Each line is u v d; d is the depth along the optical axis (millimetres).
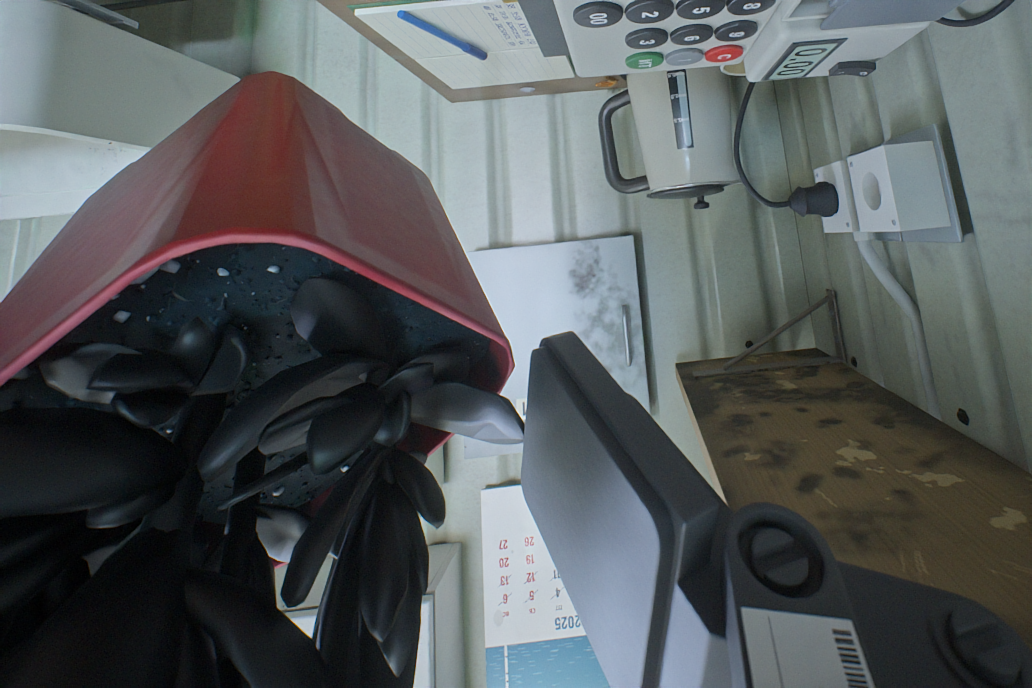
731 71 603
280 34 949
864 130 615
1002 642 53
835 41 340
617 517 63
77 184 863
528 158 910
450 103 928
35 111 537
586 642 748
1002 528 325
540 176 903
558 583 763
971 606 55
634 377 773
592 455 68
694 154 689
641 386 771
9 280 851
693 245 892
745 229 891
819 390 617
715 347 859
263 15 957
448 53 672
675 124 695
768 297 879
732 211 897
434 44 639
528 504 87
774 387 645
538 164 908
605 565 65
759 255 890
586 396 73
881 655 51
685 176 688
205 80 779
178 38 951
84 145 869
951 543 316
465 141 914
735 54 390
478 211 889
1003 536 317
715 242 885
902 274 571
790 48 345
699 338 853
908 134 515
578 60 380
